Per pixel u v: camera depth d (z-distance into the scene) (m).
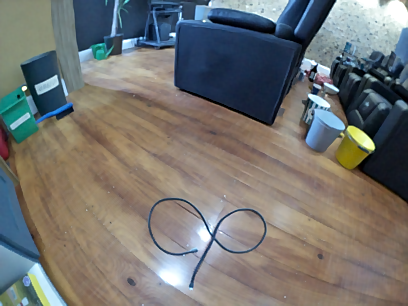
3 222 0.205
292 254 0.482
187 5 2.979
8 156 0.585
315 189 0.704
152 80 1.393
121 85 1.284
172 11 2.149
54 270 0.323
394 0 1.069
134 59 1.900
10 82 0.629
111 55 2.062
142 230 0.506
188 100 1.169
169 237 0.504
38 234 0.387
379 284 0.318
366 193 0.699
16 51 0.568
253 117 1.101
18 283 0.168
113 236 0.471
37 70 0.646
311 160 0.854
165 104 1.099
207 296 0.377
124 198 0.582
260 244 0.511
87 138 0.786
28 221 0.404
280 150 0.884
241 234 0.535
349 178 0.777
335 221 0.577
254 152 0.848
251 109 1.027
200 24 0.867
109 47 1.960
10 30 0.440
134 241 0.474
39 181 0.544
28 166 0.582
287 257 0.474
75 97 1.103
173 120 0.973
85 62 1.851
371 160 0.735
